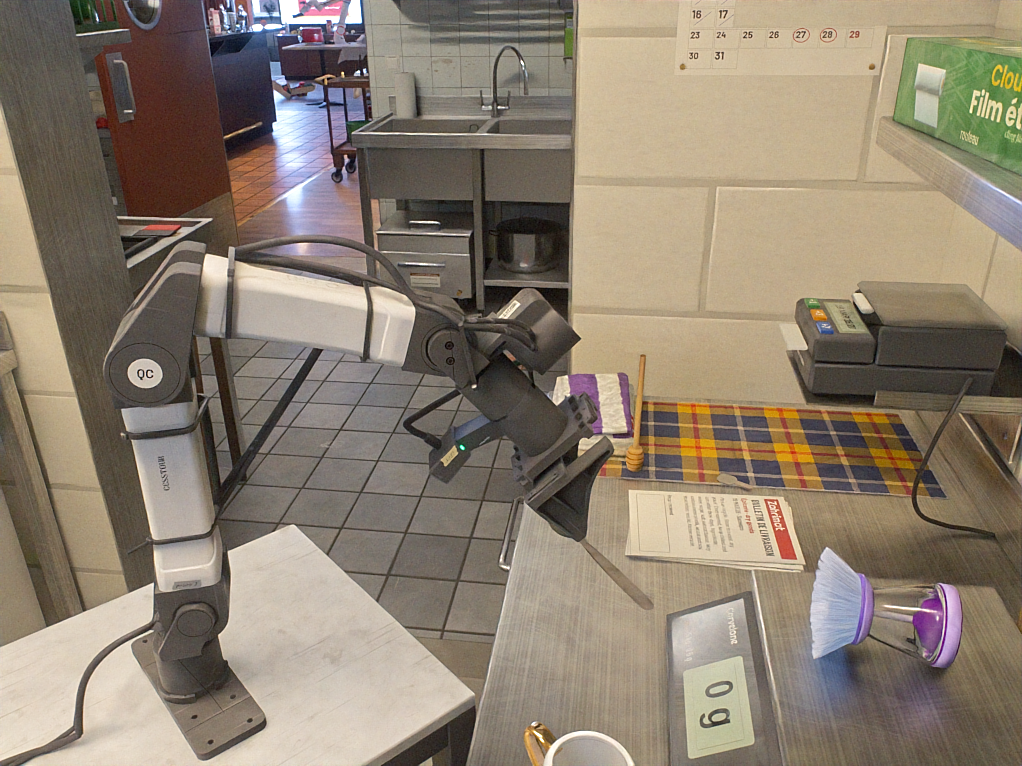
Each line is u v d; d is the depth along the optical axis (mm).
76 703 815
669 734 785
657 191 1384
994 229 576
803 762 660
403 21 4343
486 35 4316
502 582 2413
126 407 712
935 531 1095
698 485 1200
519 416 814
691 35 1276
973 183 615
